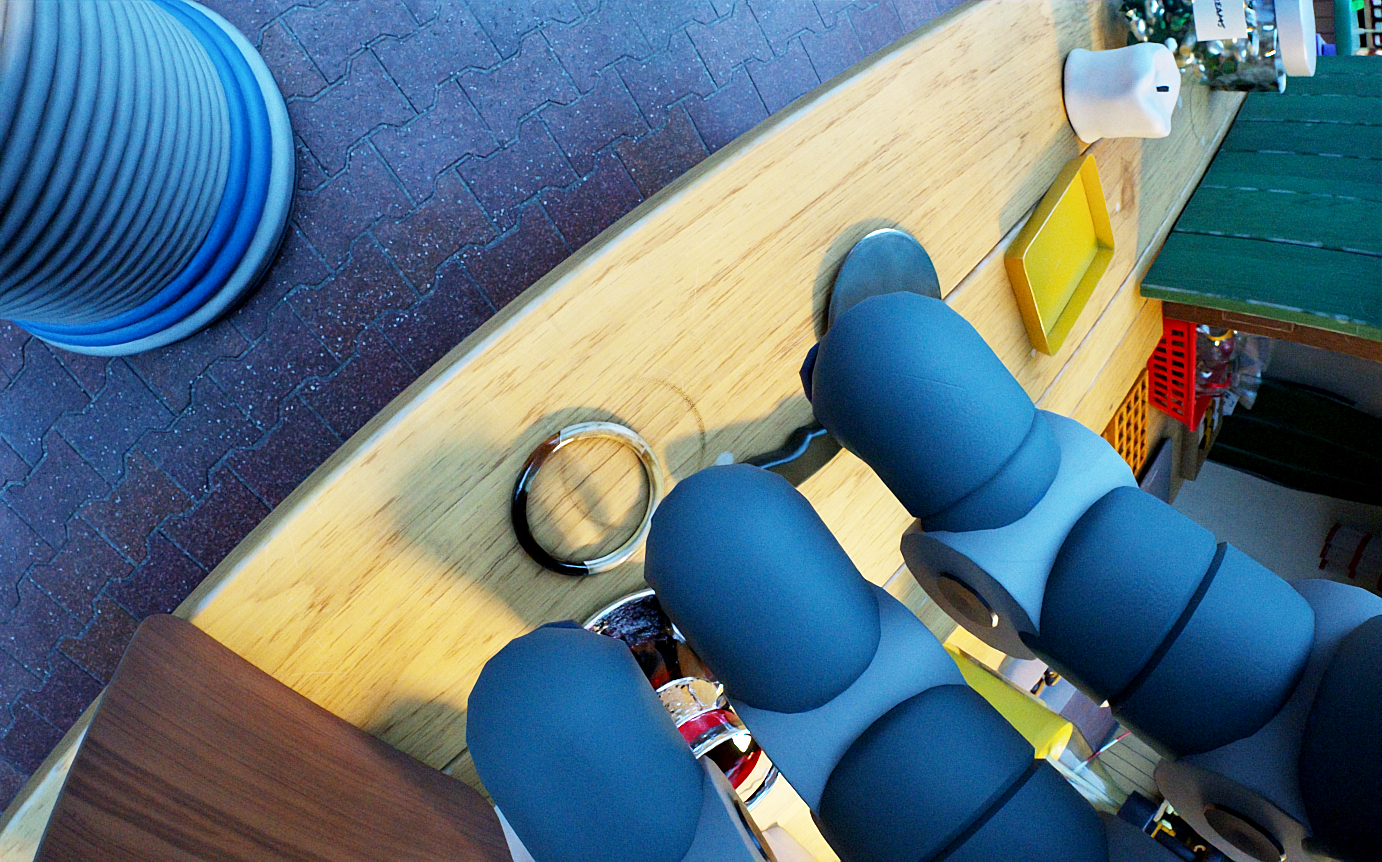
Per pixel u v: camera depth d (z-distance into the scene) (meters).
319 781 0.190
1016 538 0.060
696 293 0.260
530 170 1.069
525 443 0.243
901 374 0.061
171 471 0.903
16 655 0.795
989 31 0.299
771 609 0.065
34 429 0.748
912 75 0.281
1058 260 0.388
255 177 0.708
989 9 0.294
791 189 0.267
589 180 1.129
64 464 0.792
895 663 0.066
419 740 0.258
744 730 0.224
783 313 0.285
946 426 0.060
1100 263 0.412
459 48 0.932
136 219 0.478
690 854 0.056
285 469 1.011
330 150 0.889
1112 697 0.052
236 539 0.995
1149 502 0.056
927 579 0.076
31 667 0.816
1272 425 1.042
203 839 0.125
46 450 0.769
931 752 0.057
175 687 0.161
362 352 1.024
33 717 0.830
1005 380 0.062
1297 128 0.469
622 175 1.157
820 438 0.301
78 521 0.827
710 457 0.290
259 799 0.157
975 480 0.061
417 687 0.250
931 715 0.060
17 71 0.228
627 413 0.261
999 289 0.366
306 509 0.207
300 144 0.860
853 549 0.364
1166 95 0.310
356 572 0.223
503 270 1.106
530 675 0.059
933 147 0.302
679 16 1.097
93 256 0.443
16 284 0.355
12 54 0.219
